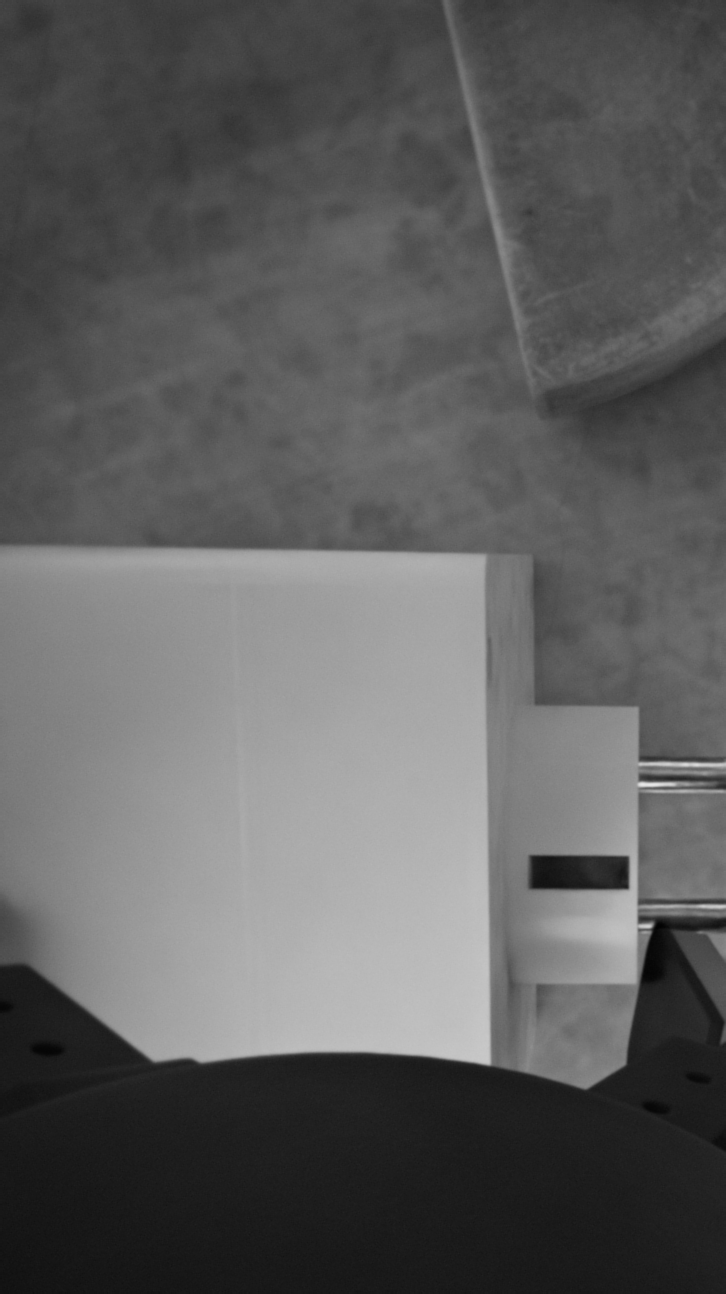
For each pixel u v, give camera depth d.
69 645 0.160
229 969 0.168
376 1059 0.074
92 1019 0.123
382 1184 0.062
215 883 0.166
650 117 0.195
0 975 0.128
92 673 0.161
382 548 0.233
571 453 0.232
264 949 0.168
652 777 0.202
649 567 0.236
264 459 0.230
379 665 0.162
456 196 0.224
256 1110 0.068
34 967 0.167
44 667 0.161
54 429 0.227
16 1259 0.057
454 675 0.163
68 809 0.164
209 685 0.162
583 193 0.196
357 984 0.169
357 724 0.163
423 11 0.219
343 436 0.230
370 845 0.166
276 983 0.168
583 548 0.235
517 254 0.197
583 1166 0.068
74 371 0.226
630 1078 0.133
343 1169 0.063
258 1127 0.066
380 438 0.230
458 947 0.169
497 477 0.232
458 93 0.222
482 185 0.224
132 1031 0.168
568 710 0.199
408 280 0.226
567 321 0.199
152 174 0.221
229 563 0.160
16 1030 0.118
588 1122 0.073
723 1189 0.074
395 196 0.224
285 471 0.230
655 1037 0.195
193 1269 0.055
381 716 0.163
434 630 0.162
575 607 0.236
